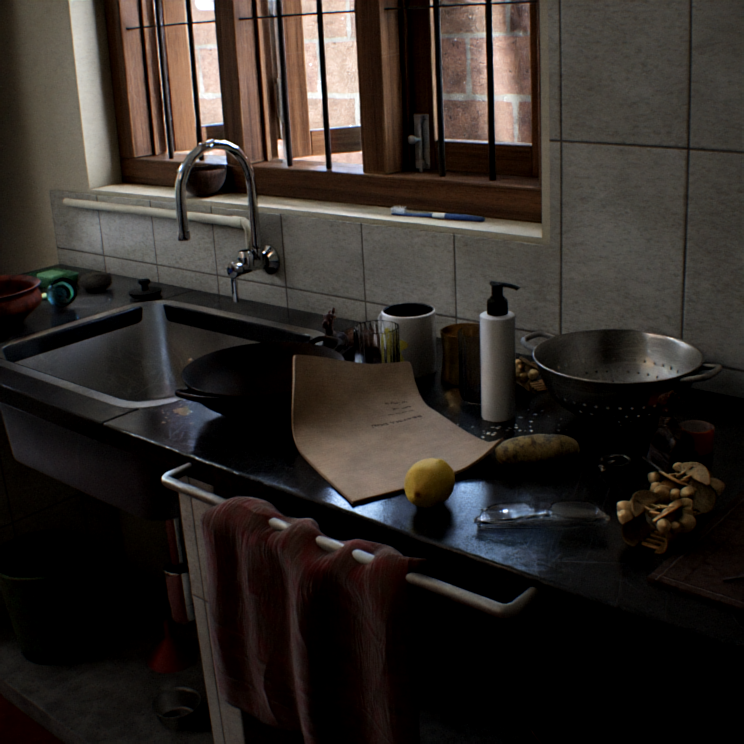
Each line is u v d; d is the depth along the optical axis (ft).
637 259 4.732
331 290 6.113
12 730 6.848
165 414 4.742
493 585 3.342
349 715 3.751
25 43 7.596
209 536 3.933
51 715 6.712
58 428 5.418
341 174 6.242
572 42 4.627
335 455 4.171
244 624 4.013
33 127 7.827
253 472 4.083
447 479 3.652
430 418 4.496
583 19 4.556
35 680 7.094
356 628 3.567
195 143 7.764
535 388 4.810
